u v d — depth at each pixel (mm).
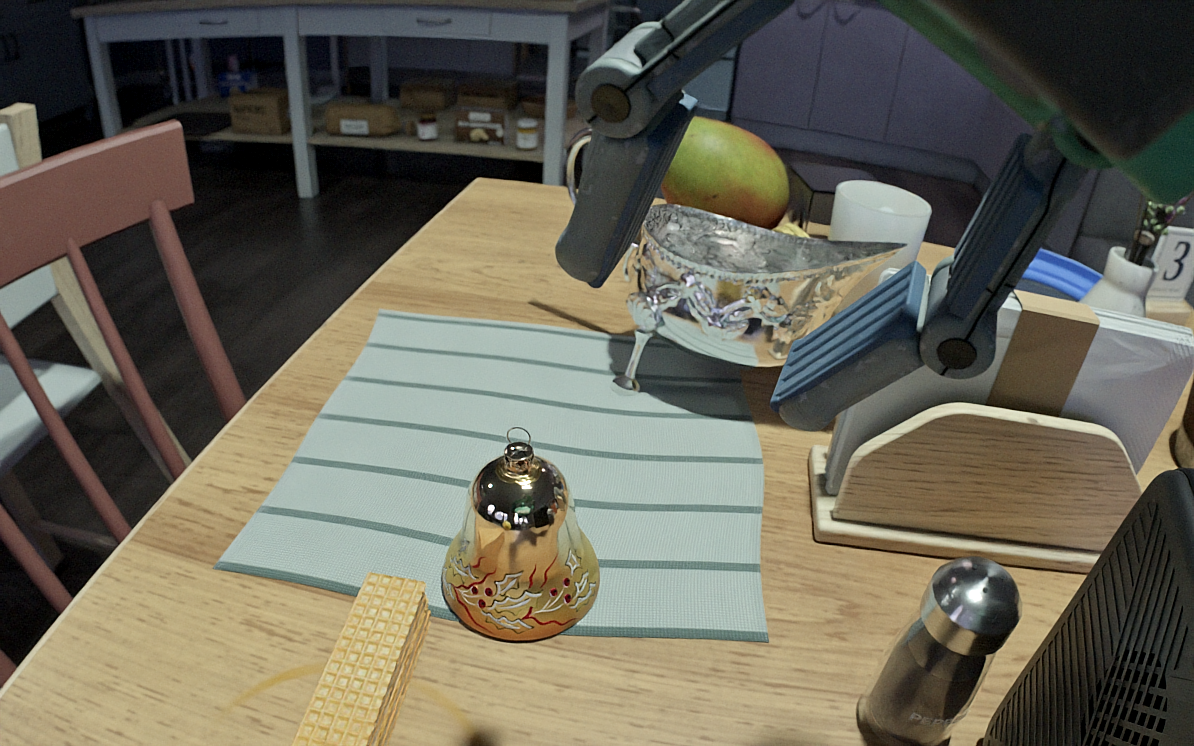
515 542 278
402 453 385
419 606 279
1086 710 179
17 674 243
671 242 468
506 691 275
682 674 288
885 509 348
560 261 160
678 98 140
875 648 304
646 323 427
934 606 231
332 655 251
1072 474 320
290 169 2968
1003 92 89
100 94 2535
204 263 2176
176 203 558
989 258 118
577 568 301
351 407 413
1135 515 191
